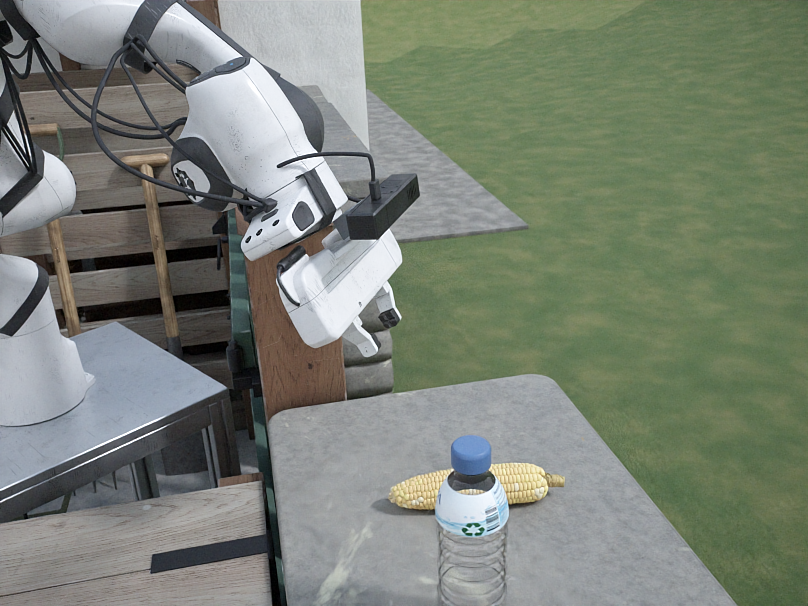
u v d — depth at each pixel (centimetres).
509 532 86.3
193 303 289.5
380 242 87.9
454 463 65.0
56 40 85.0
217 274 235.5
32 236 220.0
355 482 95.6
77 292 228.8
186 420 124.4
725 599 76.4
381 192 77.4
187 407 123.6
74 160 214.6
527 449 100.4
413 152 632.9
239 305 131.2
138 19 85.2
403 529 87.4
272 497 162.6
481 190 524.2
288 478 96.9
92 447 114.1
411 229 456.0
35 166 108.5
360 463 99.1
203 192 75.3
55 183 115.2
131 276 230.3
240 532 92.5
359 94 404.4
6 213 110.7
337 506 91.6
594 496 91.3
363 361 248.8
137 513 96.6
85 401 126.2
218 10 365.7
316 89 383.2
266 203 76.0
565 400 110.9
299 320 75.3
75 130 252.0
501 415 108.0
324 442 103.7
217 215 228.1
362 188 227.2
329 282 77.6
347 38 392.3
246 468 245.0
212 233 230.3
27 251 221.3
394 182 79.9
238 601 82.6
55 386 121.9
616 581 79.1
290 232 72.8
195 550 89.8
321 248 105.5
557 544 84.3
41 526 95.2
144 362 137.7
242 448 255.1
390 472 97.1
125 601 83.4
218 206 83.9
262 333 108.5
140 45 85.5
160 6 86.4
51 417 121.6
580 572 80.4
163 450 240.4
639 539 84.5
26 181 110.4
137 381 131.5
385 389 254.7
